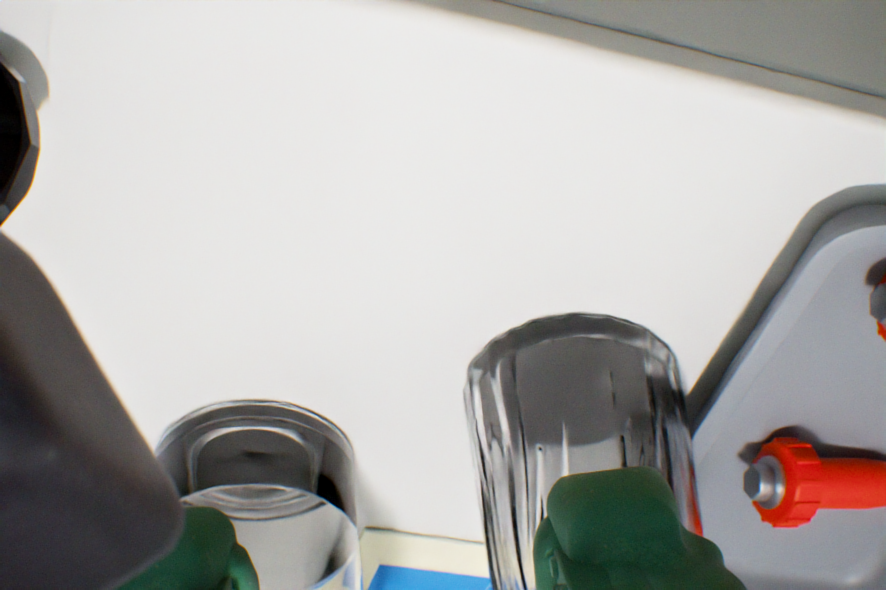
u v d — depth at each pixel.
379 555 0.789
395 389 0.715
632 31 0.621
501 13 0.600
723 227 0.661
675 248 0.667
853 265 0.674
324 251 0.659
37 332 0.101
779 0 0.668
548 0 0.616
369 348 0.697
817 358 0.711
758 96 0.619
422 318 0.687
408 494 0.764
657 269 0.675
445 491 0.763
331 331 0.690
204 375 0.704
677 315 0.693
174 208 0.640
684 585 0.224
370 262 0.664
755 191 0.649
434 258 0.665
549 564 0.236
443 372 0.710
